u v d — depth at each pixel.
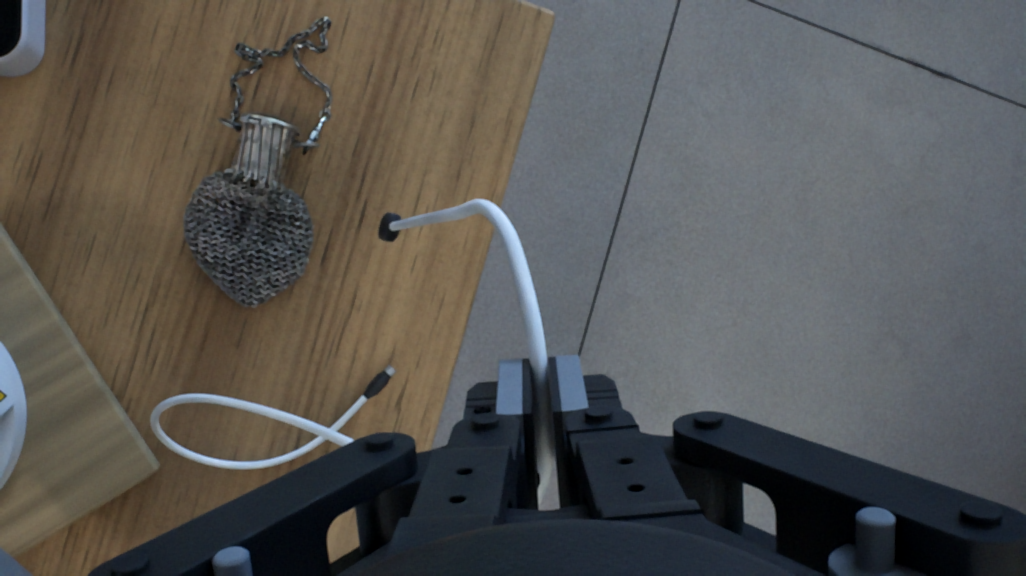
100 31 0.501
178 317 0.514
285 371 0.527
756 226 1.395
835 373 1.430
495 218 0.227
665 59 1.357
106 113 0.503
